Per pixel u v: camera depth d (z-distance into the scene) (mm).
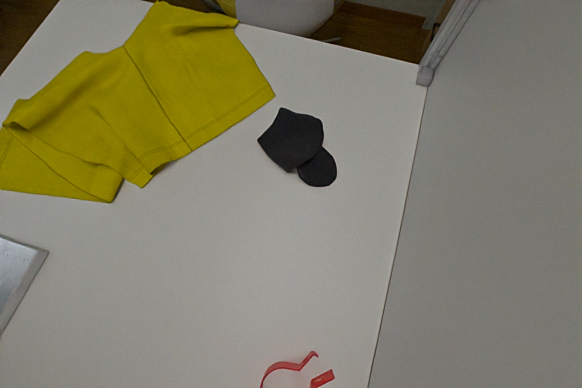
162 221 349
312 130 373
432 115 350
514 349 129
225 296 321
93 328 311
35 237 344
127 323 312
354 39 1579
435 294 214
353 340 306
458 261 196
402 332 251
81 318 314
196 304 318
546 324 117
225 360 300
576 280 111
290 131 368
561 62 155
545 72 165
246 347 304
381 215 349
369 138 383
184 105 399
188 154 377
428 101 385
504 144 183
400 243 328
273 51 432
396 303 285
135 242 341
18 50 1574
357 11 1610
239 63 422
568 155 132
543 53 172
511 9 229
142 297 321
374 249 336
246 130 388
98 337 308
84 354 303
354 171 368
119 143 358
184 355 302
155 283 326
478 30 284
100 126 384
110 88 400
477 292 166
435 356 189
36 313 316
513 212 156
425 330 212
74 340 307
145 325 312
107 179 349
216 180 365
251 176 367
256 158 375
